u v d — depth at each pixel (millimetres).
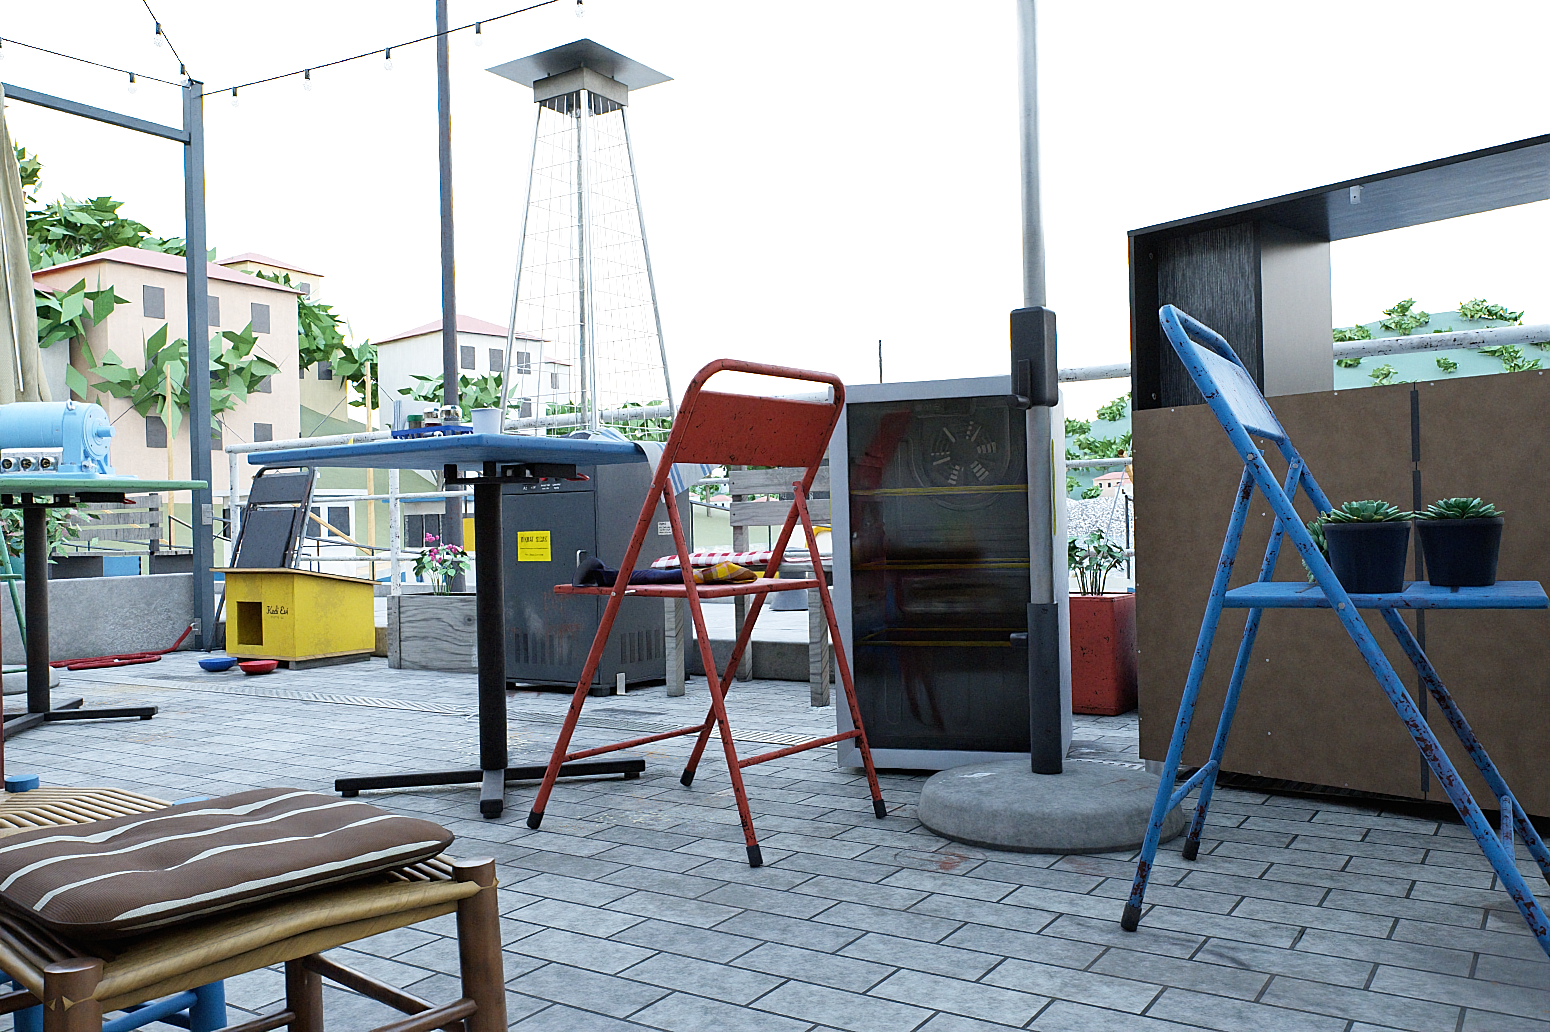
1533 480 2055
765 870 1995
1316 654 2333
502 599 2706
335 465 2716
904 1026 1369
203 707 4067
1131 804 2087
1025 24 2266
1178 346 1597
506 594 4286
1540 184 2294
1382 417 2240
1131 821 2068
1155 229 2594
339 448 2446
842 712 2728
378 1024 1411
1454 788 1443
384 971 1581
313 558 5934
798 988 1488
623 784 2687
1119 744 3010
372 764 2992
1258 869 1935
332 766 2980
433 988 1518
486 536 2684
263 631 5206
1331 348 2702
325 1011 1454
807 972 1540
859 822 2297
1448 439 2155
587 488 4078
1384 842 2073
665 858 2082
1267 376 2517
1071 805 2079
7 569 4228
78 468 3663
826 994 1467
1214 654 2492
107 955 793
